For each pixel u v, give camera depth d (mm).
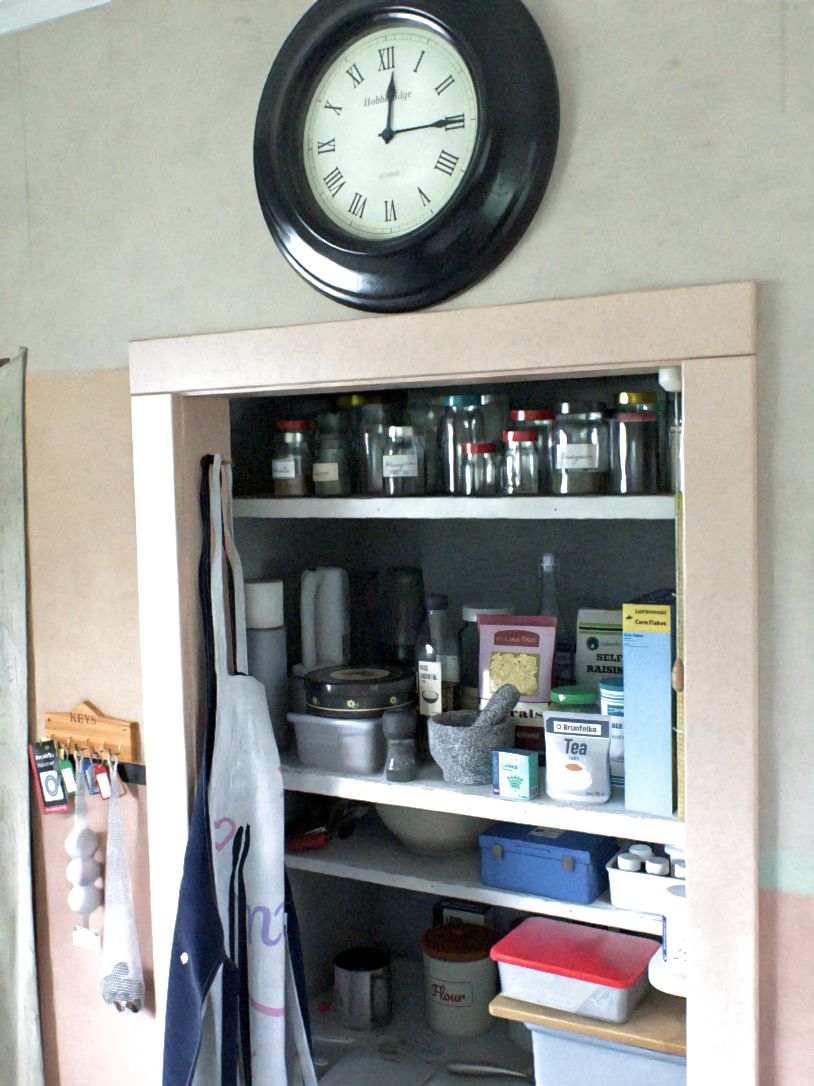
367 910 2542
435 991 2191
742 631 1311
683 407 1326
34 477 1871
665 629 1540
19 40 1819
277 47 1584
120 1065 1871
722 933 1347
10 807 1973
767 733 1324
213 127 1646
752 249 1294
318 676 1861
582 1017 1633
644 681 1558
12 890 1996
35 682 1904
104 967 1809
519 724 1817
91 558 1822
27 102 1820
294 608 2282
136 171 1721
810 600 1290
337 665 2077
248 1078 1775
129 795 1819
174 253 1697
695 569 1332
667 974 1563
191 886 1687
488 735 1688
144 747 1796
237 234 1639
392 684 1801
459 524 2395
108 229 1756
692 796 1353
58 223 1806
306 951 2333
